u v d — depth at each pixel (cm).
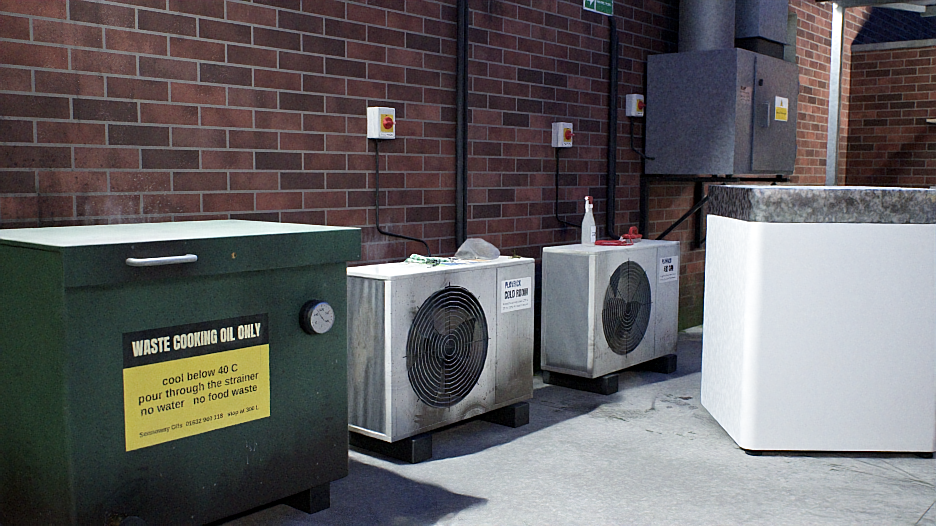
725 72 493.1
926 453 328.7
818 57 758.3
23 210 261.5
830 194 318.0
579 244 447.7
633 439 350.0
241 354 244.5
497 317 355.8
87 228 259.4
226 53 310.9
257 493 252.0
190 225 276.9
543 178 461.8
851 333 322.9
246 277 244.0
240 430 246.0
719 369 363.0
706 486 297.7
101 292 212.2
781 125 540.3
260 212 326.8
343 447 276.2
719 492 292.1
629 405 401.4
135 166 287.8
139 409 222.0
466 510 275.2
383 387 314.9
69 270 201.4
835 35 606.4
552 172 467.6
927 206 317.6
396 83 375.5
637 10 522.5
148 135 290.5
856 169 826.8
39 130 263.4
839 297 321.7
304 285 259.8
